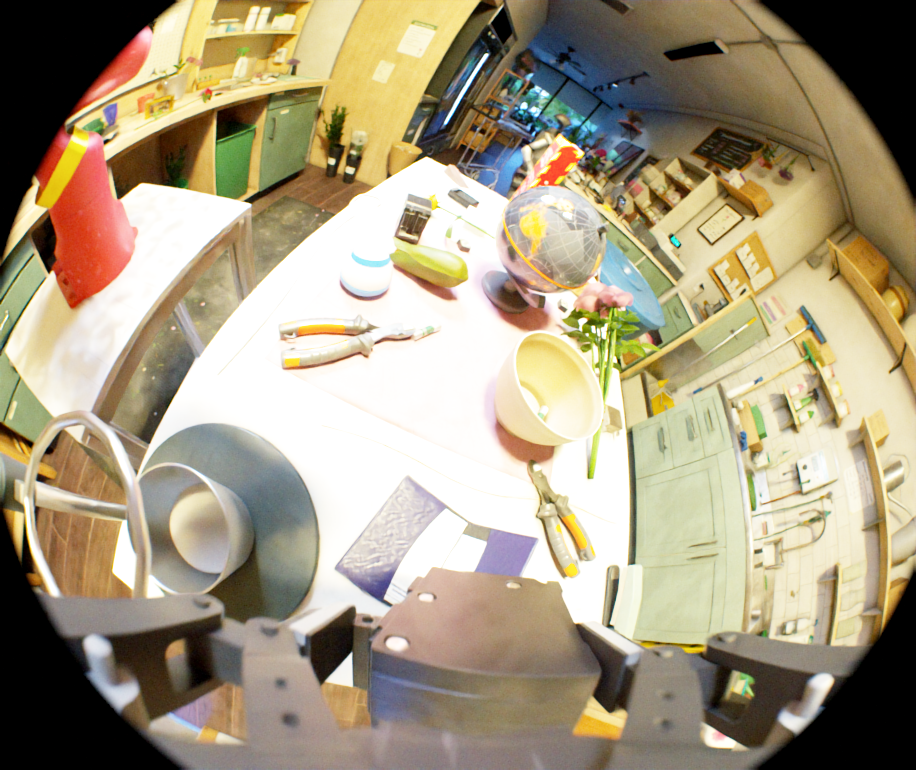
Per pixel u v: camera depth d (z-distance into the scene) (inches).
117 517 3.14
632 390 87.34
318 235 16.09
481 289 21.14
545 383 17.85
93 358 5.25
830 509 23.64
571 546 14.67
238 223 13.46
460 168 122.48
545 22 68.68
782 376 50.10
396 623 2.68
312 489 10.17
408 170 26.14
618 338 21.71
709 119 63.40
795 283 47.63
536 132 239.40
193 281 11.39
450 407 15.19
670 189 85.27
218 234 11.82
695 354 74.40
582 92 196.08
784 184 33.64
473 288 20.74
